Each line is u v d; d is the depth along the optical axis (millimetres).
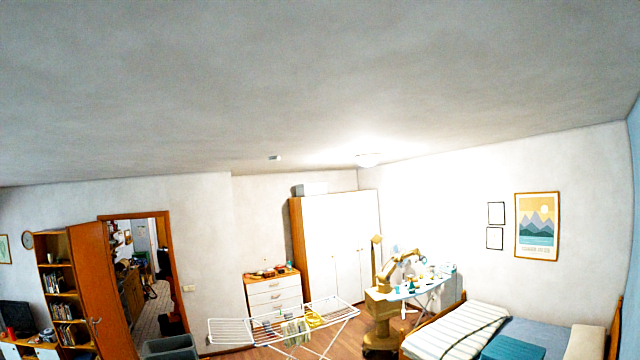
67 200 2004
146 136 1040
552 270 1744
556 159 1741
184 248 2674
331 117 1150
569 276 1553
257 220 3970
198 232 2772
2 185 1358
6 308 1139
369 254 4213
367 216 4246
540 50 468
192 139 1250
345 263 3977
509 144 2227
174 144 1295
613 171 1179
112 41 343
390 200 4111
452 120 1328
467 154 2750
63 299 1793
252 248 3891
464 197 2825
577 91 704
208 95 727
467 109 1099
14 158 757
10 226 1491
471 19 403
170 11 325
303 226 3706
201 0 322
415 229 3619
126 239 4718
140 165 1807
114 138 957
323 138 1630
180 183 2719
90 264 1728
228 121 1033
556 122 1346
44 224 1802
